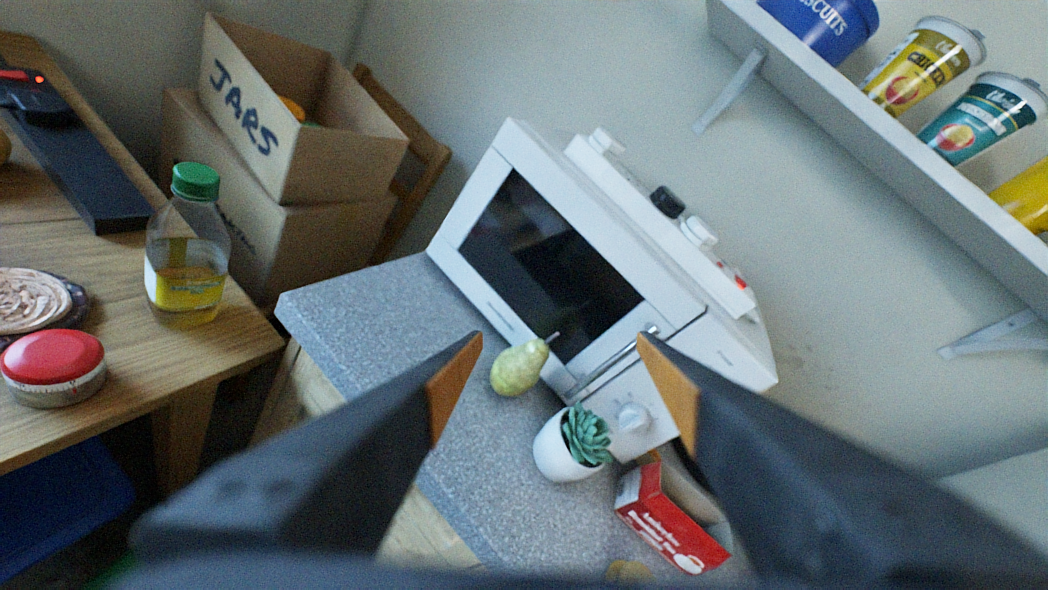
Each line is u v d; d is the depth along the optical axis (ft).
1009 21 1.760
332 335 1.369
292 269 2.731
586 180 1.565
